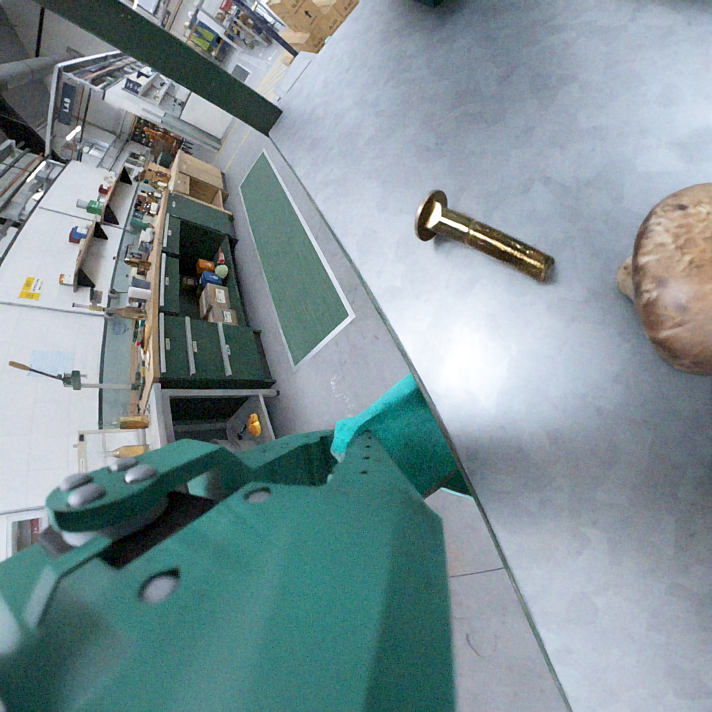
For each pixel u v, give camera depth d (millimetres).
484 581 845
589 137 64
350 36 163
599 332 66
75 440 1194
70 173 2020
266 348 1987
